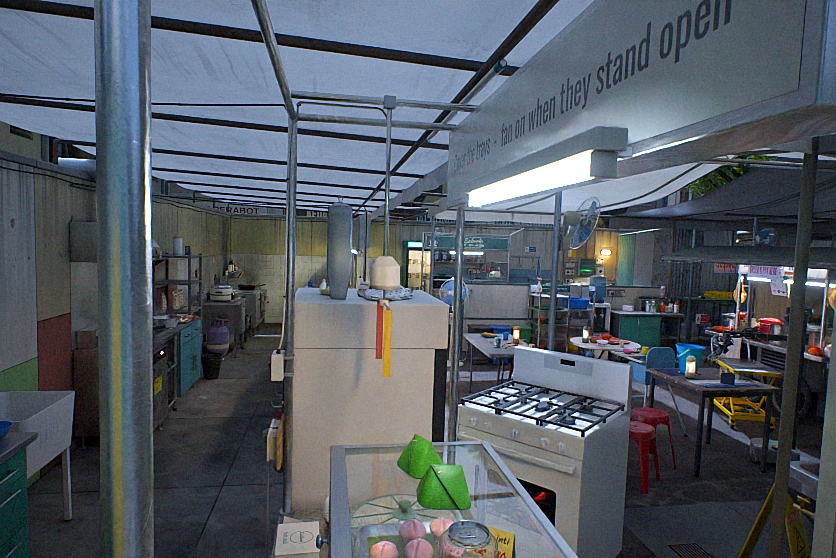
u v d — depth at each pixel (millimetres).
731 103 544
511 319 8579
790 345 2163
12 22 1711
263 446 4686
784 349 5960
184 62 1964
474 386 6917
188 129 3249
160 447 4587
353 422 1972
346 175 4913
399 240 11837
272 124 3017
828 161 5691
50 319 4040
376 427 1988
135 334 342
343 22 1524
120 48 324
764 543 3379
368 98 1544
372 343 1959
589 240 12602
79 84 2352
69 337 4343
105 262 334
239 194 8420
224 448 4612
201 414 5472
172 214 7102
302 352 1919
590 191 6531
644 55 698
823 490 2139
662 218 8924
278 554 1533
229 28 1613
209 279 9346
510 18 1386
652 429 4146
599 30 818
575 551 2645
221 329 8100
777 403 6098
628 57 736
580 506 2618
